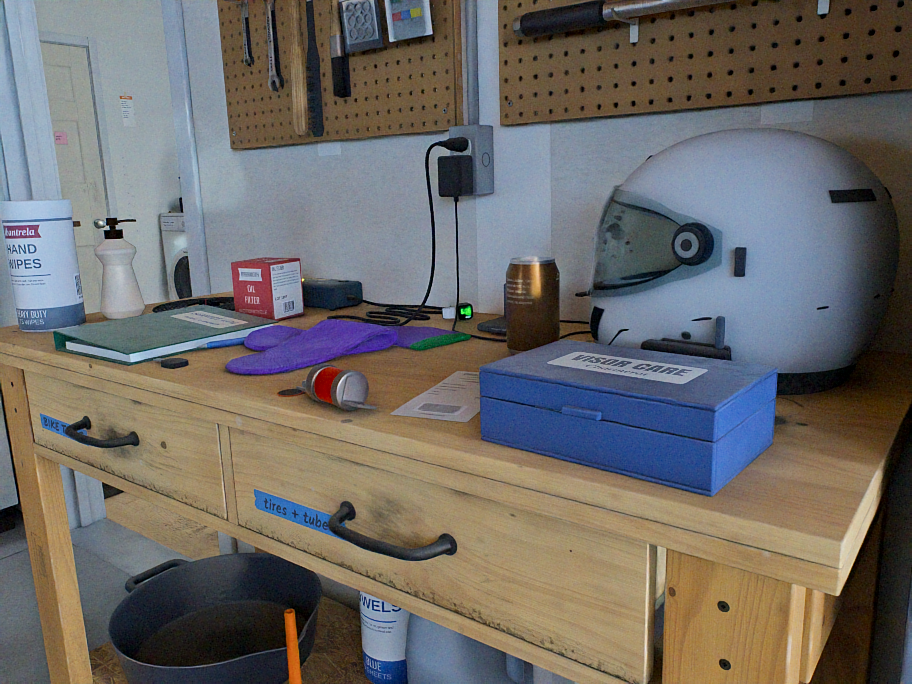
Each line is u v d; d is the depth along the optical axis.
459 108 1.179
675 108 0.960
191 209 1.663
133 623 1.399
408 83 1.215
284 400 0.763
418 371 0.864
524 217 1.157
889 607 0.939
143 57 5.053
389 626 1.247
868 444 0.587
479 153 1.137
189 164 1.636
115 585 2.146
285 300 1.228
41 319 1.188
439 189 1.141
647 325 0.769
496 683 1.047
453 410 0.707
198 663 1.357
